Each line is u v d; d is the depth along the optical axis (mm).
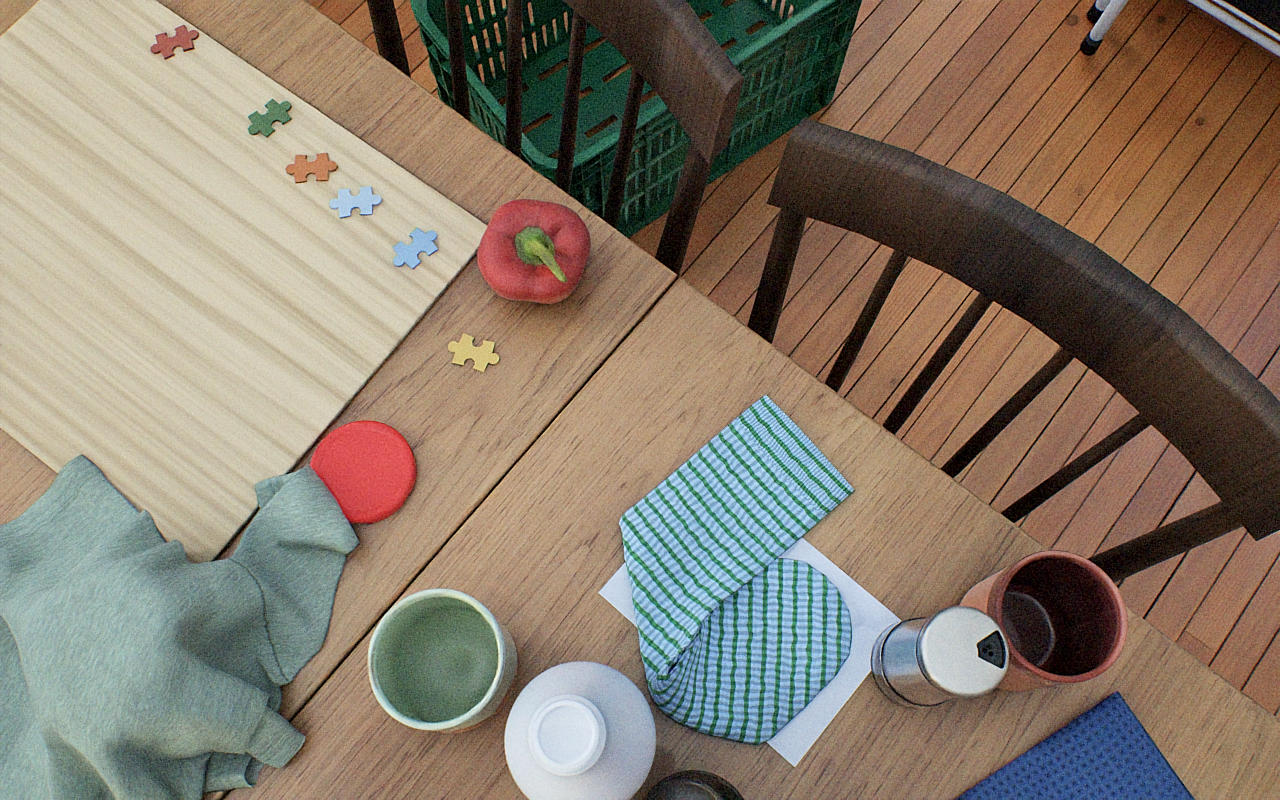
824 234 1698
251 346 828
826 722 753
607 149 1423
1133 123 1763
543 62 1771
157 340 829
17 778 734
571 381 828
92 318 834
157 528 756
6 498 796
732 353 836
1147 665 767
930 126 1758
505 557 786
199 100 893
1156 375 736
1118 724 744
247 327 832
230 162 876
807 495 798
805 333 1647
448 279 846
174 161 875
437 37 1445
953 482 806
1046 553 687
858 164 746
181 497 792
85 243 853
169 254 850
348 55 914
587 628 772
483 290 850
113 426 808
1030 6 1830
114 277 844
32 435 805
